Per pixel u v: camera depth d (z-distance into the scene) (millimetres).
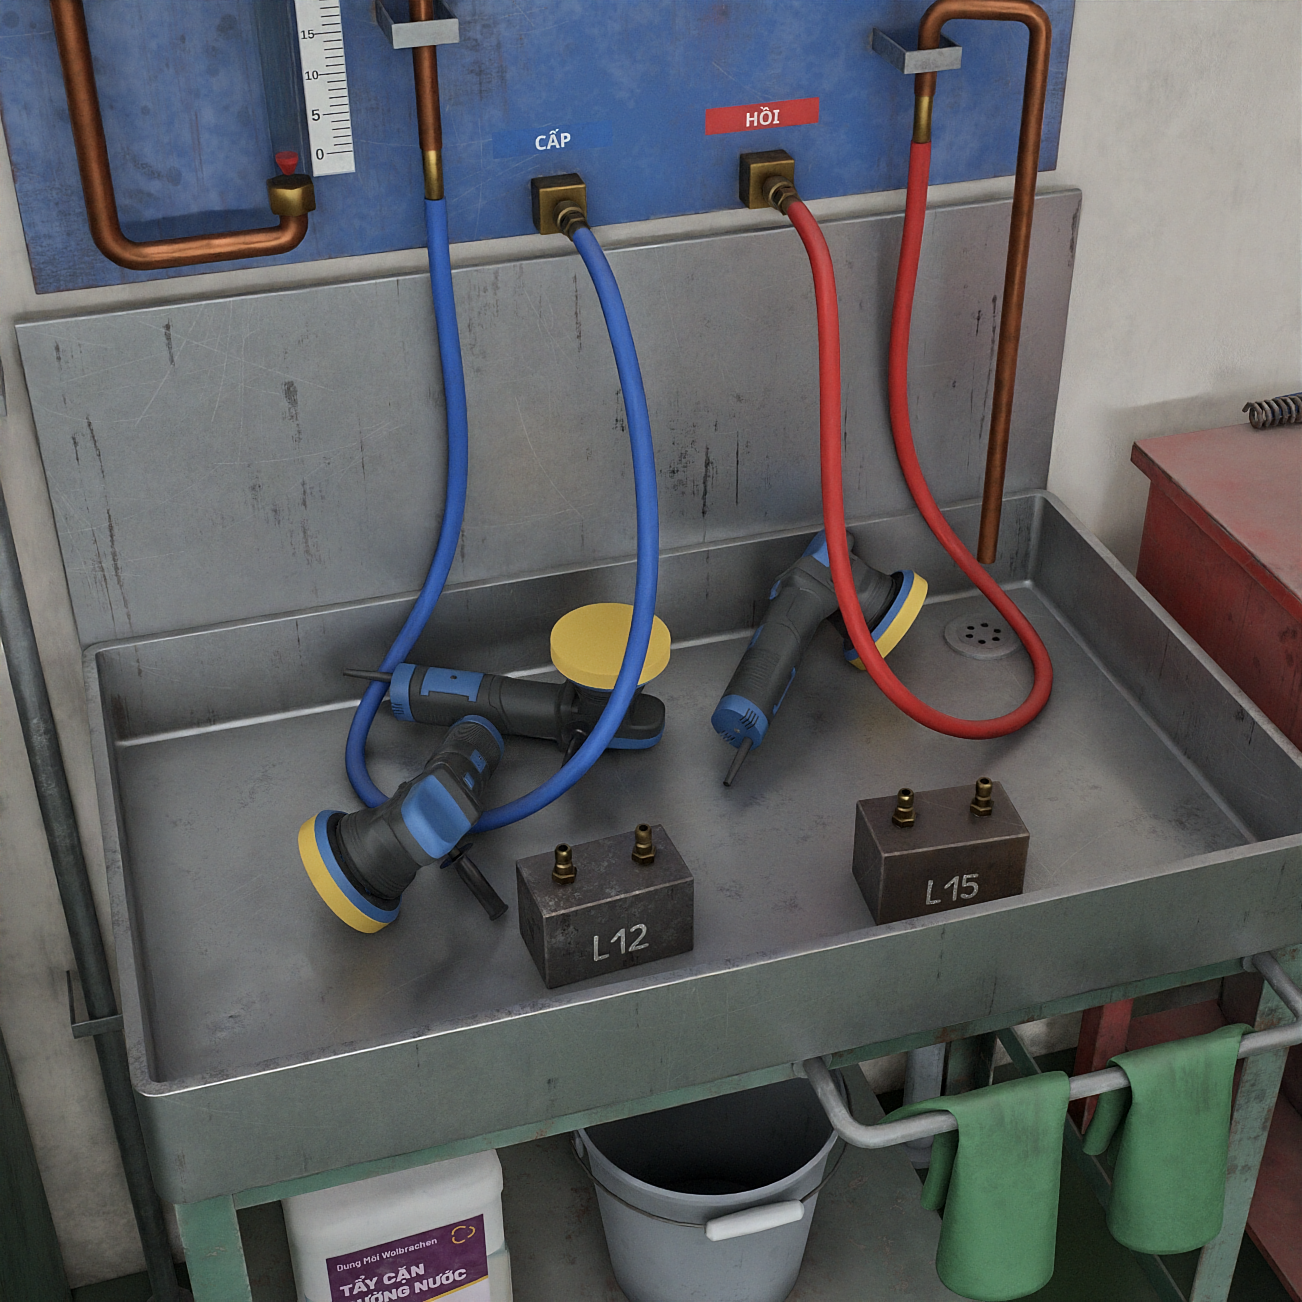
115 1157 2072
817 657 1861
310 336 1611
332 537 1718
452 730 1666
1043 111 1604
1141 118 1759
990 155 1725
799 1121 1924
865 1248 1956
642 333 1700
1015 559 1947
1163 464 1820
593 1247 1959
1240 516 1742
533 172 1608
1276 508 1753
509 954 1528
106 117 1484
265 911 1570
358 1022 1468
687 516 1817
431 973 1511
